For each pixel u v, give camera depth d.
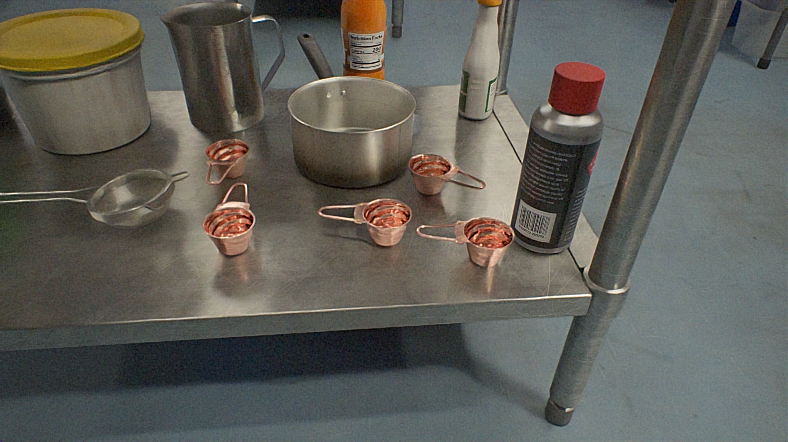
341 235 0.612
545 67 1.639
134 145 0.752
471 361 0.777
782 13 1.586
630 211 0.493
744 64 1.702
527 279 0.564
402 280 0.558
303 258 0.580
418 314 0.539
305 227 0.621
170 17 0.737
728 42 1.856
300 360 0.770
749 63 1.710
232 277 0.554
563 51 1.747
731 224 1.049
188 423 0.689
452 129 0.813
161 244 0.591
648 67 1.661
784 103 1.485
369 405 0.717
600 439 0.688
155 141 0.762
